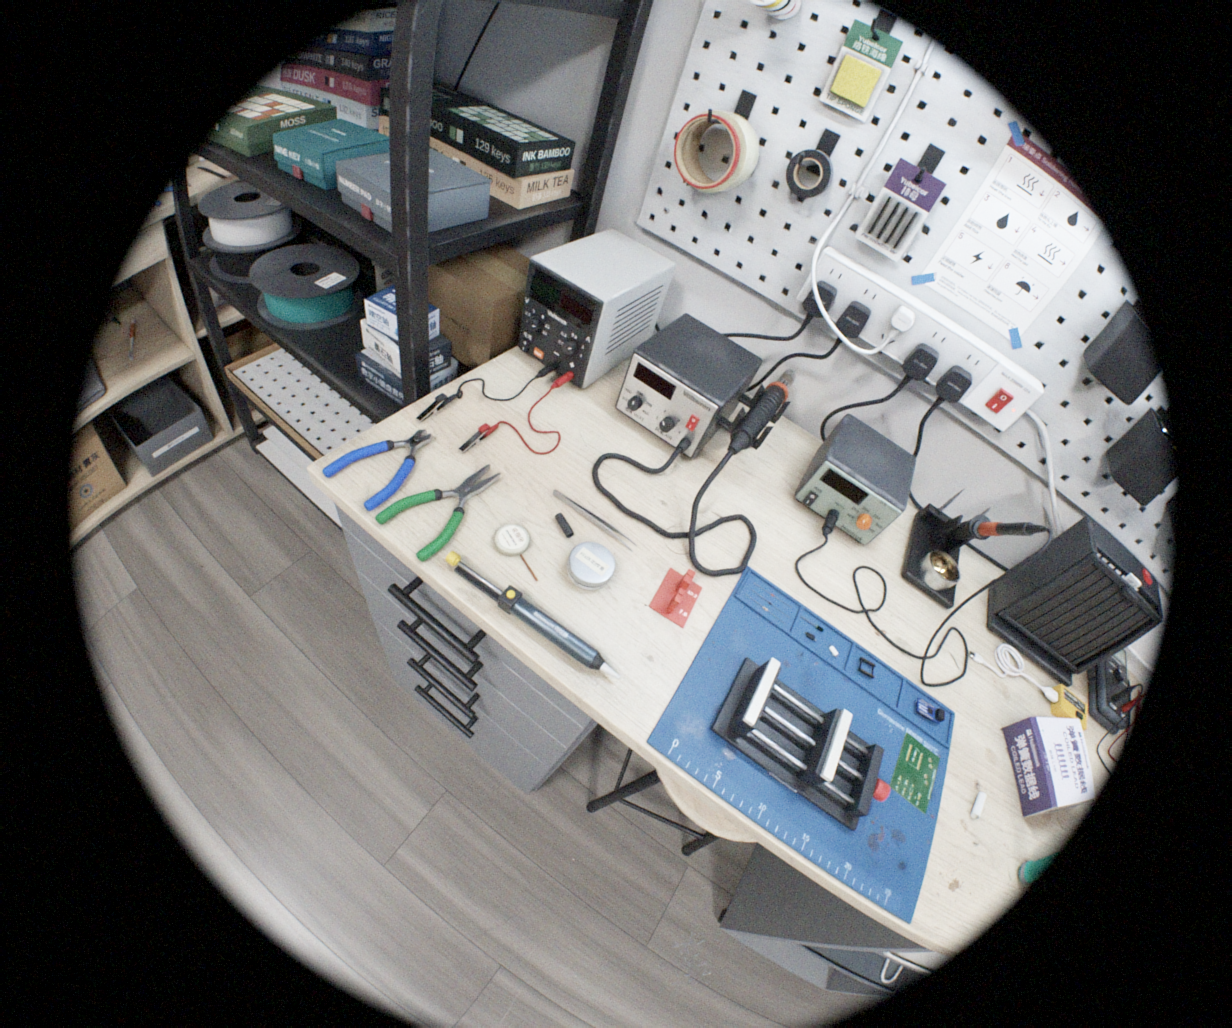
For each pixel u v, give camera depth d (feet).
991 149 1.496
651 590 1.752
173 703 2.990
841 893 1.311
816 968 2.932
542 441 2.056
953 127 1.570
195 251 2.870
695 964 2.937
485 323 2.597
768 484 2.280
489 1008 2.495
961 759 1.651
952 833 1.465
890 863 1.355
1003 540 2.390
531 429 2.082
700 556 1.908
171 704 2.980
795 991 2.919
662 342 2.121
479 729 2.794
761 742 1.474
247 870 2.556
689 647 1.654
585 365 2.195
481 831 3.143
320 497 4.129
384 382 2.506
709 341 2.237
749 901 2.961
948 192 1.671
